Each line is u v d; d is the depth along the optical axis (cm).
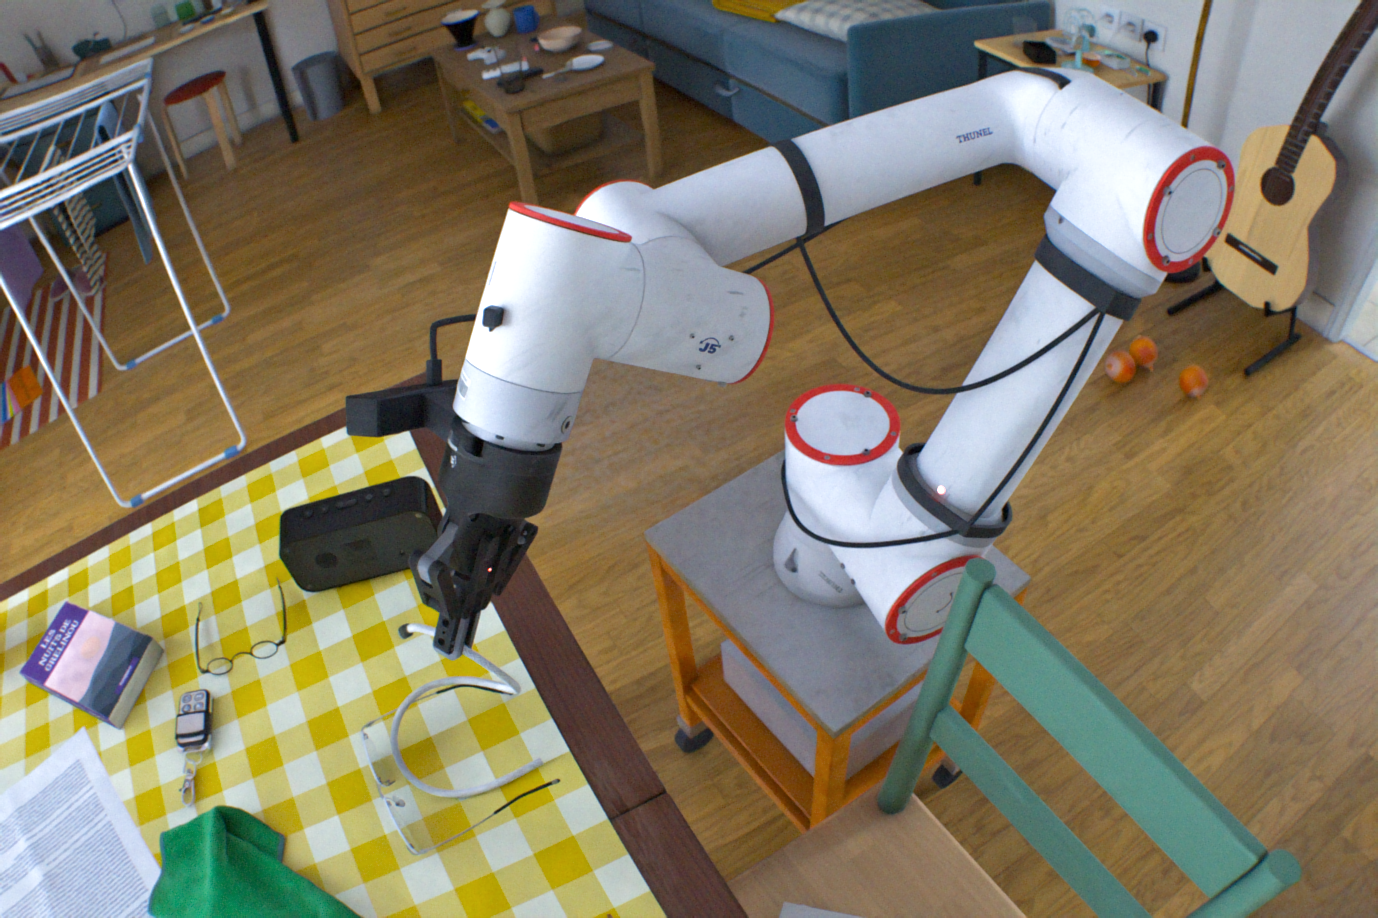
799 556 99.6
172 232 324.3
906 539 78.1
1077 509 176.6
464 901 62.9
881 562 80.8
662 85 349.4
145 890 63.0
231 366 245.5
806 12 254.3
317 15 377.3
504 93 255.3
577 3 442.0
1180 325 214.9
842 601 100.1
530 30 299.8
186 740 72.9
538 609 82.1
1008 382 70.7
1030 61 221.9
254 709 76.5
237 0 332.8
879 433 88.9
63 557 93.3
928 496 76.4
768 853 136.0
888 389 207.1
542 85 255.9
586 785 69.3
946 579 79.1
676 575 109.5
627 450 202.0
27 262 189.4
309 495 95.4
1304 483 172.3
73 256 333.3
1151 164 56.1
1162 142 55.9
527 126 255.0
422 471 96.0
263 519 93.6
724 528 110.5
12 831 67.2
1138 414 193.5
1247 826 122.7
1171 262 61.5
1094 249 62.0
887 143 66.5
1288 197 178.3
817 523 90.5
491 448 55.9
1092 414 195.0
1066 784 136.1
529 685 76.4
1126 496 177.2
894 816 92.8
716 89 290.9
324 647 80.9
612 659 165.0
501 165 311.1
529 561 86.2
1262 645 146.5
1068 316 66.1
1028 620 64.4
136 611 86.0
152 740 74.3
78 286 299.8
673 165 294.9
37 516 211.2
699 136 309.6
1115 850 125.7
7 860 65.3
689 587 107.5
